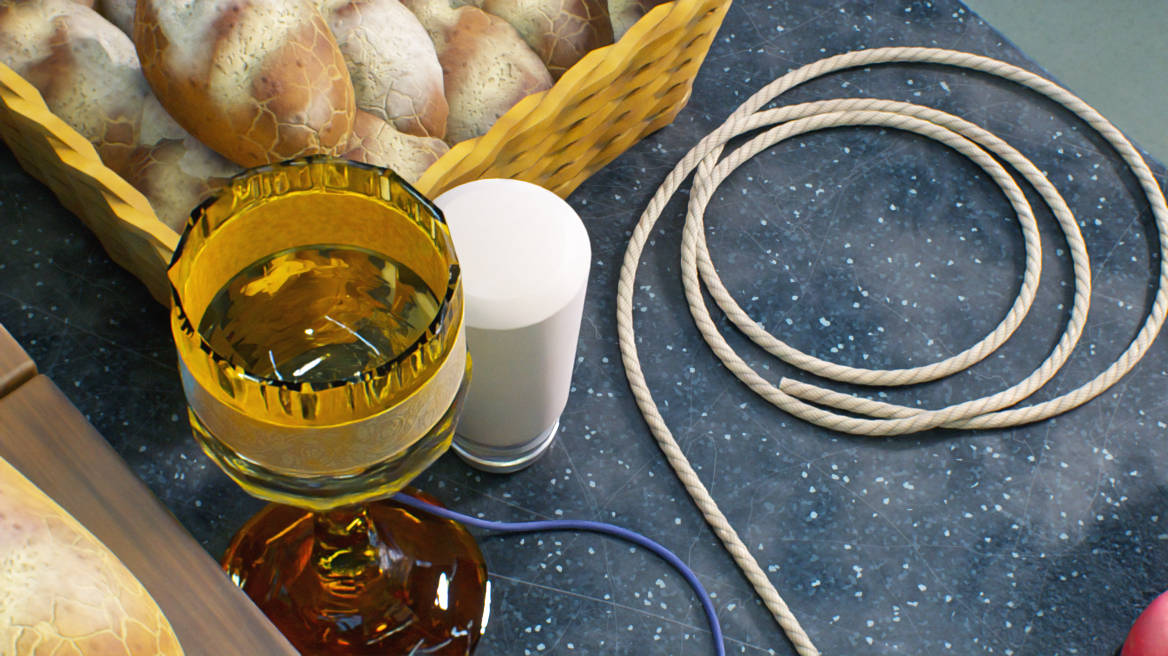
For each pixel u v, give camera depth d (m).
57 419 0.754
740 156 0.993
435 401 0.747
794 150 1.001
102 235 0.948
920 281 0.969
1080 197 0.992
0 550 0.632
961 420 0.931
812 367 0.943
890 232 0.981
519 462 0.913
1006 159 0.997
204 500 0.914
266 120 0.894
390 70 0.957
